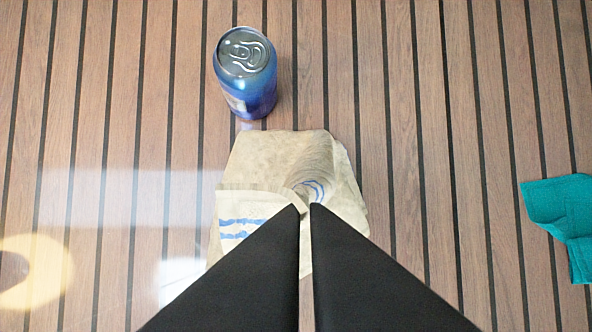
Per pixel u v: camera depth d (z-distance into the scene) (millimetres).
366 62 467
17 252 427
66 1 471
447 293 430
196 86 459
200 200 439
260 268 93
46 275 424
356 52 469
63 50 462
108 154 445
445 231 440
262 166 413
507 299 431
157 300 423
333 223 128
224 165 446
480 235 440
